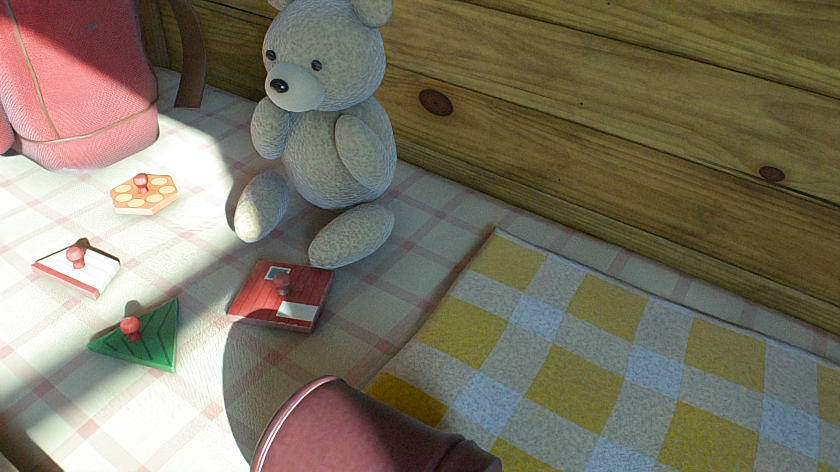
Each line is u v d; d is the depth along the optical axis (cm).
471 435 39.5
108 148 63.6
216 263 53.1
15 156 66.9
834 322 55.4
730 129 52.2
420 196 63.2
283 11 46.0
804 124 48.4
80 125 59.1
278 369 43.6
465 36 63.0
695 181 56.5
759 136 51.0
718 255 59.0
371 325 47.9
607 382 43.6
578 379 43.7
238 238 57.0
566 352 45.8
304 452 28.7
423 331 46.7
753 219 55.1
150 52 92.8
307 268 51.4
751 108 50.2
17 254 52.9
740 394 43.2
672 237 61.0
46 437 38.8
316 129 50.4
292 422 29.7
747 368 45.2
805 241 53.2
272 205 53.8
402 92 72.1
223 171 66.1
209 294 49.6
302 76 44.1
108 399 40.8
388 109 74.9
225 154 68.6
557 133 62.7
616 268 54.9
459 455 28.1
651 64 53.3
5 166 65.4
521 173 68.1
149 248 54.0
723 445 39.6
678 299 51.9
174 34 93.0
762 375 44.7
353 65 45.1
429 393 41.9
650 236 62.8
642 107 55.9
